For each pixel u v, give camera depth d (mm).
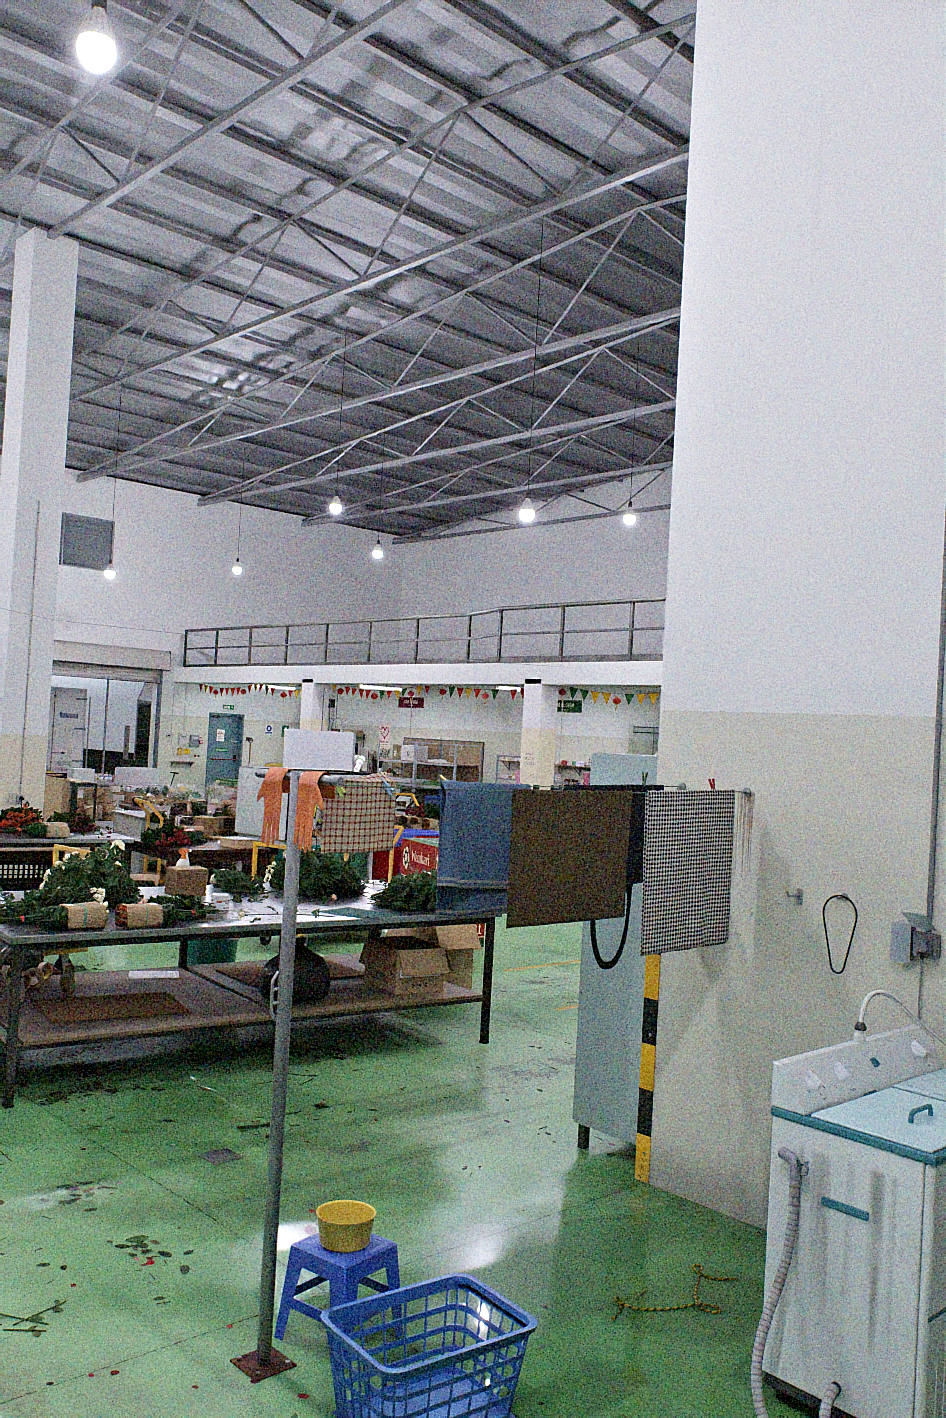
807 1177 3289
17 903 5785
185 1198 4537
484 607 30573
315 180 14475
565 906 3977
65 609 26484
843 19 4585
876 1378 3110
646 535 26761
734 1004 4698
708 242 5003
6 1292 3724
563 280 17207
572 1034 7432
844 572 4449
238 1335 3540
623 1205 4707
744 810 4714
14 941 5439
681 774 4951
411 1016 7671
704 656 4899
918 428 4265
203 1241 4169
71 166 14149
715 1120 4733
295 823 3370
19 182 14510
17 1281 3800
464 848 4076
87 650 26399
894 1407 3070
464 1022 7589
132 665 27146
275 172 14304
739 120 4921
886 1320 3099
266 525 30041
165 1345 3460
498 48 11679
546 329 18703
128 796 17881
